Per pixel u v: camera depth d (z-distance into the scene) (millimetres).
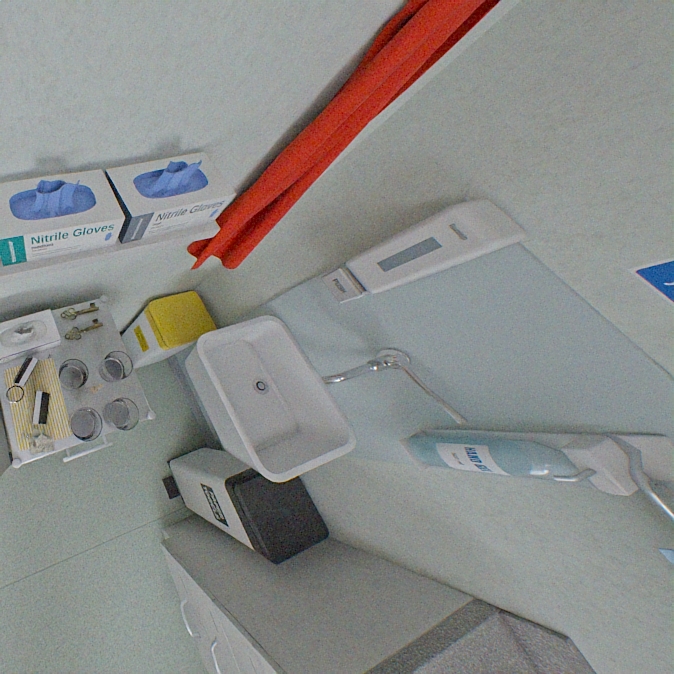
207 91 380
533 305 448
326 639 633
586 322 409
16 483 1367
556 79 389
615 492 385
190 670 1153
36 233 365
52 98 327
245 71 370
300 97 439
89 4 261
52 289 816
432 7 317
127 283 956
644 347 380
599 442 405
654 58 331
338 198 667
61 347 770
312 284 768
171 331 1109
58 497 1359
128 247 451
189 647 1181
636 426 394
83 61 302
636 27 336
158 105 377
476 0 312
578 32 367
